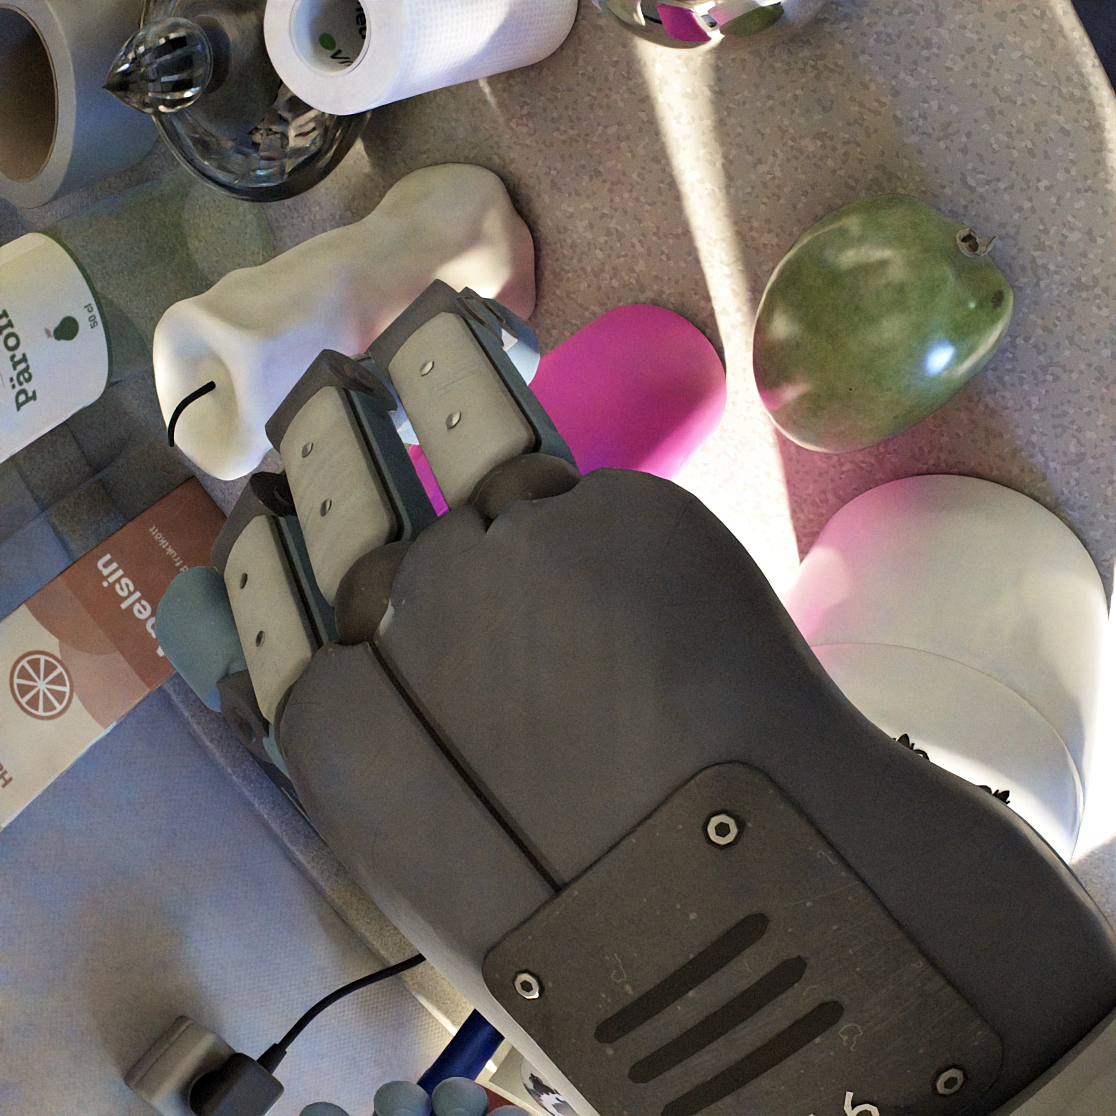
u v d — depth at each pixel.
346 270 0.225
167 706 0.518
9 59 0.302
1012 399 0.229
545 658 0.082
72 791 0.460
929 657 0.189
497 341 0.115
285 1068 0.513
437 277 0.245
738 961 0.072
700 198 0.243
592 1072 0.077
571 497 0.088
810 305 0.200
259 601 0.113
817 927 0.071
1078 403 0.219
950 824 0.076
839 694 0.085
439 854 0.085
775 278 0.212
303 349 0.212
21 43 0.301
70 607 0.374
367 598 0.093
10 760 0.332
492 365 0.105
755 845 0.074
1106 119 0.175
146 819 0.492
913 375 0.197
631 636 0.080
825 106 0.211
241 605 0.116
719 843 0.074
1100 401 0.216
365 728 0.090
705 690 0.079
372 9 0.172
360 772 0.090
